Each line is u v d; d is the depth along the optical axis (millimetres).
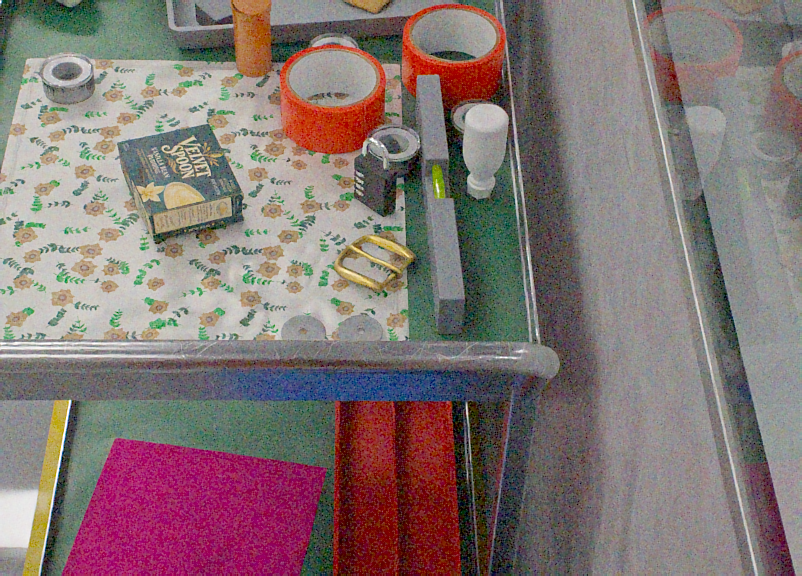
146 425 1993
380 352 1124
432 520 1901
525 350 1130
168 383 1262
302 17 1617
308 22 1566
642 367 1157
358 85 1516
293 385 1267
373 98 1447
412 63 1510
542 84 1749
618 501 1255
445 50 1587
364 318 1319
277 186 1435
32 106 1503
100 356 1116
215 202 1366
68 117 1494
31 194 1418
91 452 1961
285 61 1568
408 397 1283
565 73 1570
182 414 2007
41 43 1574
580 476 1452
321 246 1381
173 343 1123
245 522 1891
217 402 2023
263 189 1432
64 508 1901
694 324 976
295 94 1448
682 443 1022
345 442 1981
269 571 1844
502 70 1569
